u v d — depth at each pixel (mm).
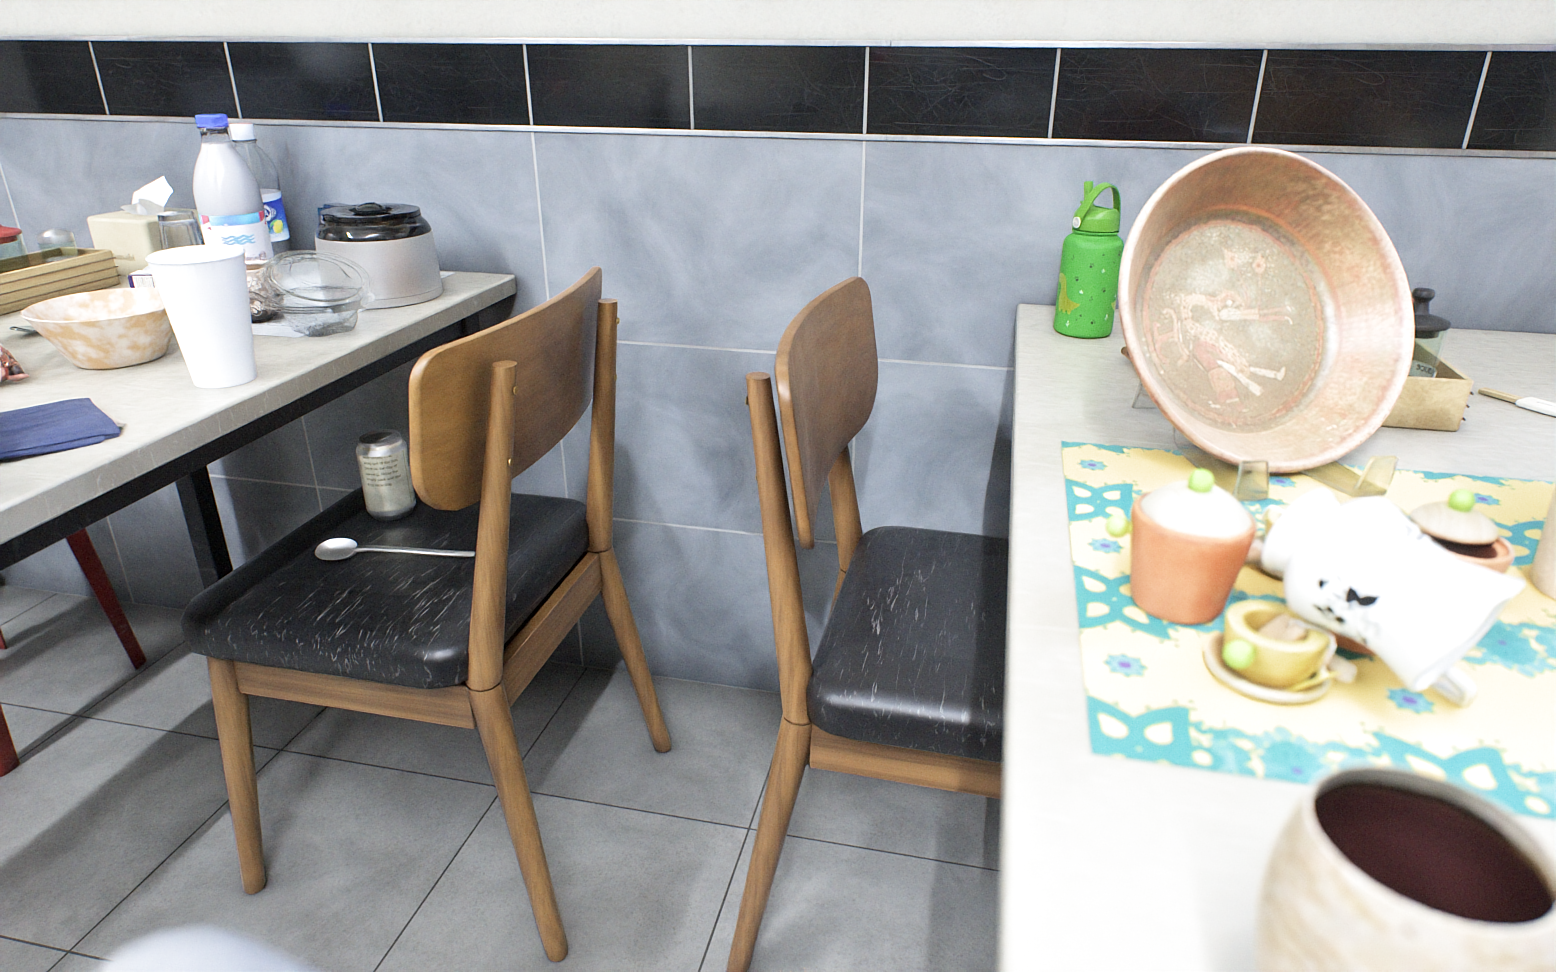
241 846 1304
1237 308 884
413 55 1446
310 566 1251
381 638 1117
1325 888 299
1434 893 347
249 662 1162
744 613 1708
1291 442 852
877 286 1432
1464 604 471
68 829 1446
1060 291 1226
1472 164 1212
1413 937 281
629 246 1490
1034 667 577
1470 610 466
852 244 1416
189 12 1504
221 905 1321
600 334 1270
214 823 1459
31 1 1554
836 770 1094
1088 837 453
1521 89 1171
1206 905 418
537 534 1342
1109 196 1316
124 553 1976
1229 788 484
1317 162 1247
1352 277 884
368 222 1318
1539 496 799
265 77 1510
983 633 1118
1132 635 606
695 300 1501
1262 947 331
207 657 1196
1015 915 412
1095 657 584
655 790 1530
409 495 1373
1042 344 1201
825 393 1147
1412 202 1242
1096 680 563
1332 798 343
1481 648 596
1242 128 1251
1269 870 330
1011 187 1339
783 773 1099
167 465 978
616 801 1507
